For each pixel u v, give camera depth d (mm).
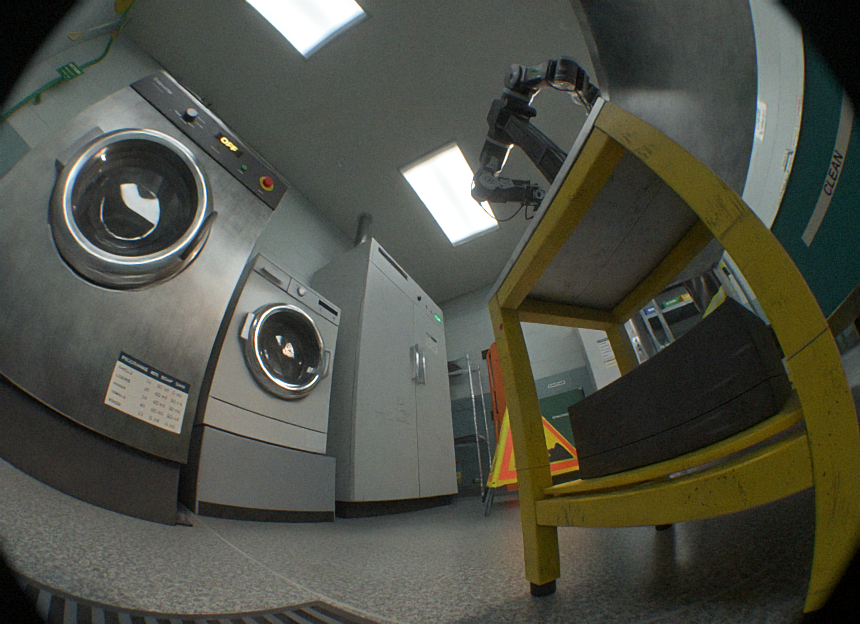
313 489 956
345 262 2112
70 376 214
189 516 464
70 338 226
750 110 230
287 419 1042
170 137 449
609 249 361
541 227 320
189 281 552
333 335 1473
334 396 1487
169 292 491
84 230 250
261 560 326
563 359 2932
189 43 787
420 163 2355
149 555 157
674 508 112
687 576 115
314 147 2088
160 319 458
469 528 798
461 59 1485
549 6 952
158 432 384
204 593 143
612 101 407
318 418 1196
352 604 224
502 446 1399
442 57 1472
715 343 141
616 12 207
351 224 2936
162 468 370
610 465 237
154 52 646
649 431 198
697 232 288
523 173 2450
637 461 203
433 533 756
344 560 424
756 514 121
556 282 429
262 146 1955
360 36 1255
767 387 88
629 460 214
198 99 592
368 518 1158
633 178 251
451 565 402
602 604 147
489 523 853
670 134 442
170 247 475
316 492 962
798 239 144
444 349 2691
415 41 1340
